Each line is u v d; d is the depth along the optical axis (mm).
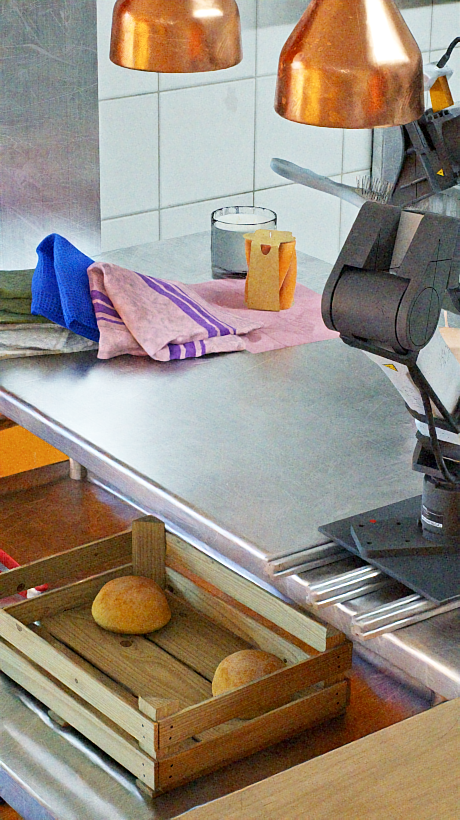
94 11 2652
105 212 2923
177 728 1741
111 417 2200
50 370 2344
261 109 3048
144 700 1736
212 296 2623
